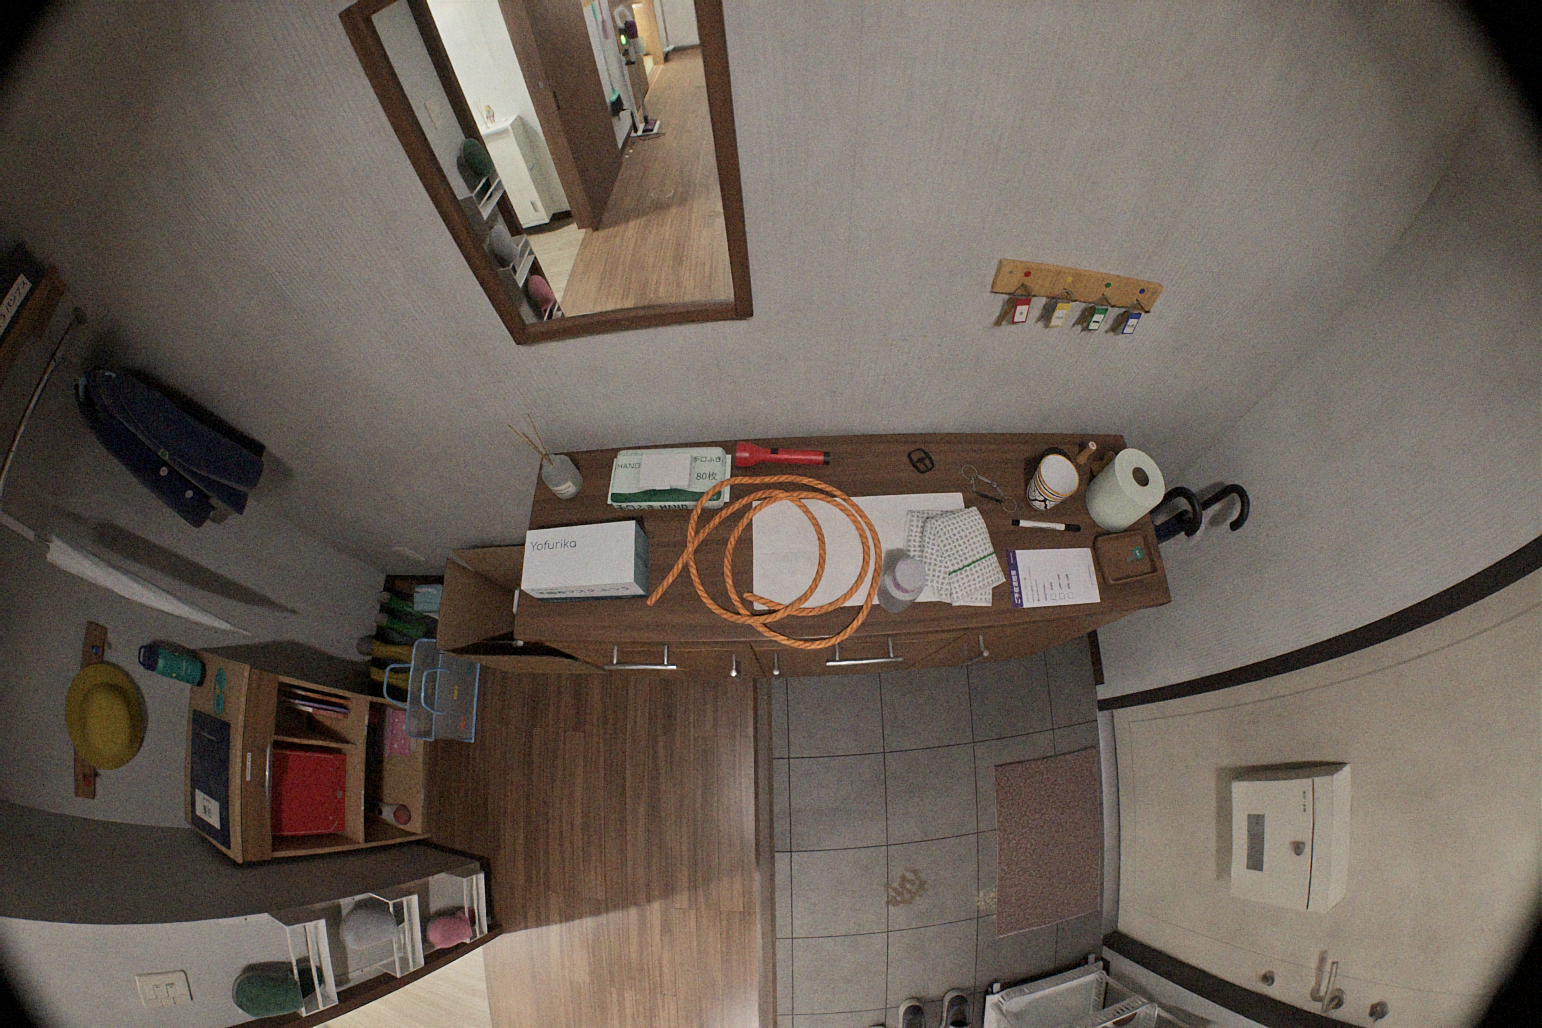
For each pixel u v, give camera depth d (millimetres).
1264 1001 348
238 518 985
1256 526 754
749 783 1419
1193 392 727
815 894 1260
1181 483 1024
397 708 1492
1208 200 372
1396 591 360
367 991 583
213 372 560
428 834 1340
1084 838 1220
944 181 441
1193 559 982
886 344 692
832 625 761
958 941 1144
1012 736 1405
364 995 566
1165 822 993
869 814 1353
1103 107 317
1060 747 1369
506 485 1061
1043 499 765
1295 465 625
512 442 902
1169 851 938
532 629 786
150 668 564
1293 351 559
